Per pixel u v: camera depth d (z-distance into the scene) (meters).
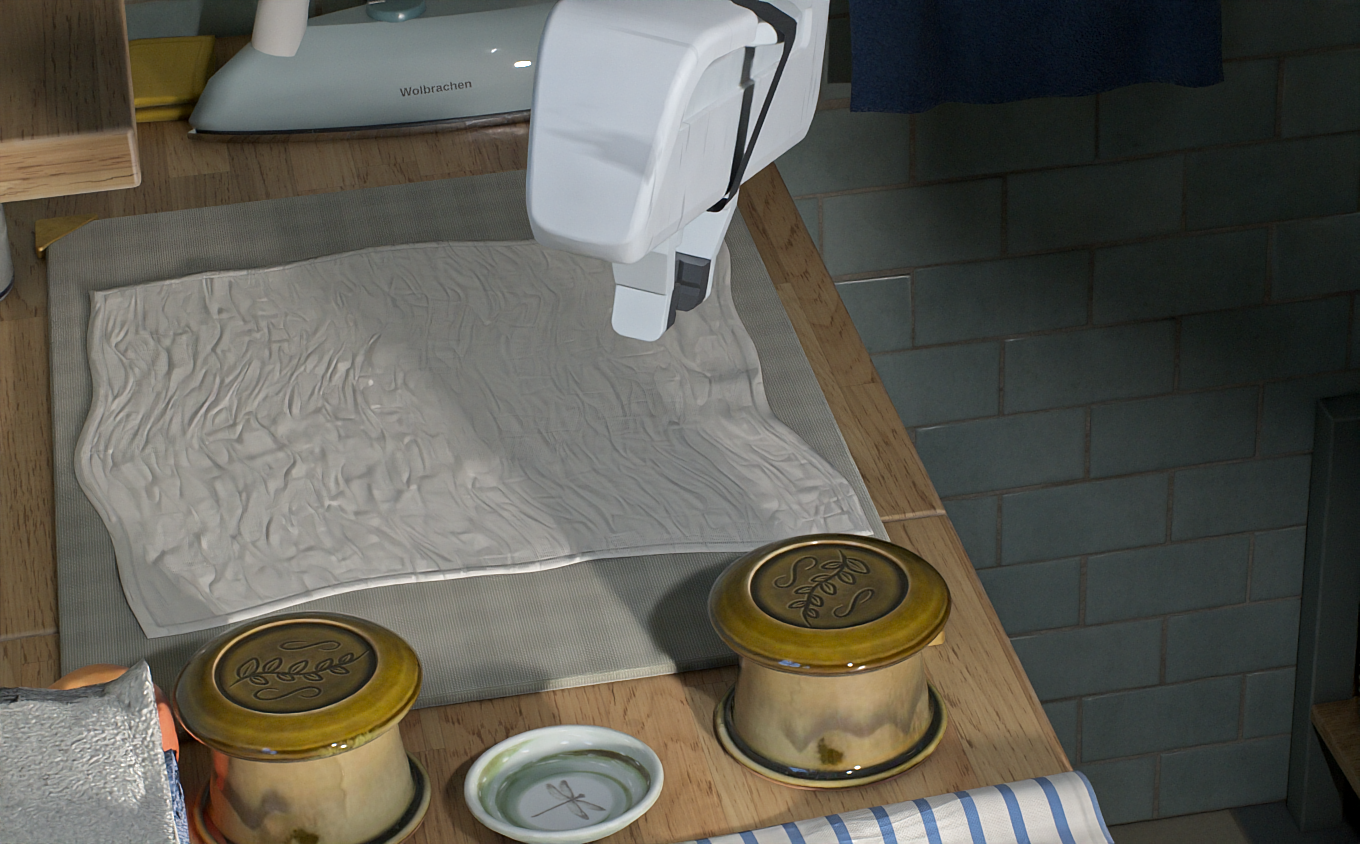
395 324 1.980
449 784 1.586
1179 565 2.817
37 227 2.114
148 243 2.090
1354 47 2.584
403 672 1.528
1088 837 1.522
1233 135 2.603
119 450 1.863
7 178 1.188
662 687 1.649
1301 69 2.583
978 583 1.720
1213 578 2.832
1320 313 2.708
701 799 1.566
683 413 1.872
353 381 1.921
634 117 0.958
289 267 2.051
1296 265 2.678
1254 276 2.676
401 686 1.519
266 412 1.894
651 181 0.961
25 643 1.709
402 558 1.750
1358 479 2.745
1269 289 2.688
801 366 1.915
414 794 1.566
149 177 2.190
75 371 1.947
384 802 1.539
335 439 1.863
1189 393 2.727
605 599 1.709
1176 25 2.444
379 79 2.212
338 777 1.516
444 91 2.220
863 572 1.582
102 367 1.948
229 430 1.877
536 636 1.681
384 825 1.542
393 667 1.528
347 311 1.997
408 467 1.833
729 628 1.552
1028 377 2.687
